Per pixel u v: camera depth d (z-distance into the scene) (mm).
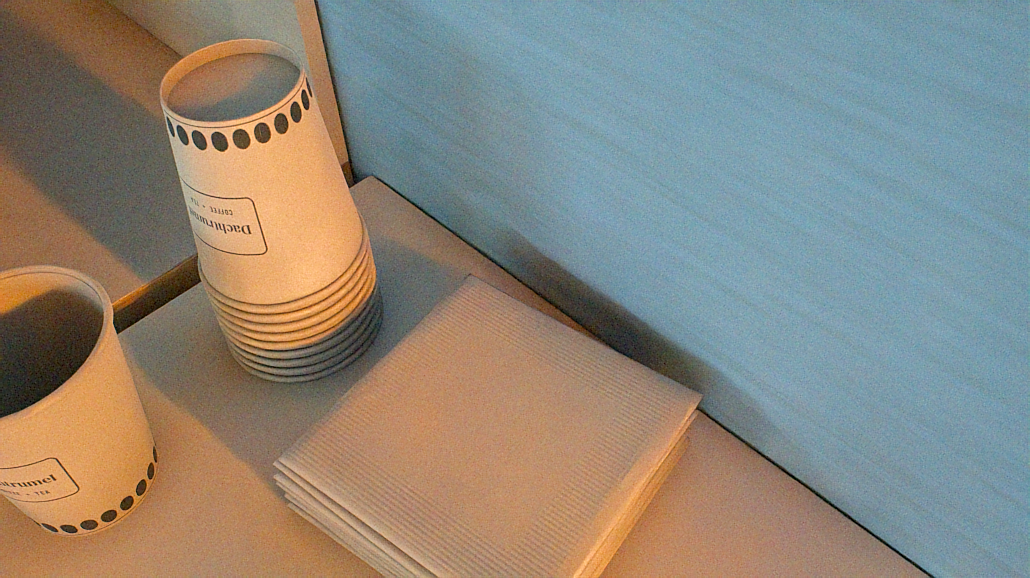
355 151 551
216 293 413
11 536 395
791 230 322
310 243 396
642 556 376
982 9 232
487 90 414
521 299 475
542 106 390
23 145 583
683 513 388
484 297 427
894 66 259
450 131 457
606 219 400
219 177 365
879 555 372
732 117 314
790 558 372
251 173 365
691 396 384
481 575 334
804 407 369
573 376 395
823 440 371
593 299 442
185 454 419
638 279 406
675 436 373
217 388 444
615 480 359
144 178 555
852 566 369
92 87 624
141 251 512
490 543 343
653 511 389
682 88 324
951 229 274
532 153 414
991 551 334
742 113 310
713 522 385
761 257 341
